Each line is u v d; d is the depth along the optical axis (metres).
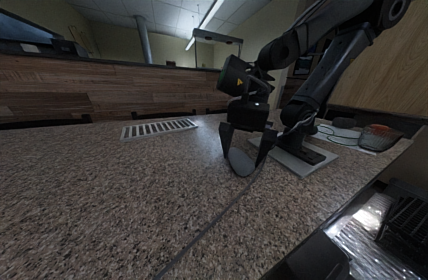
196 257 0.141
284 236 0.164
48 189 0.218
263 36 2.575
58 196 0.206
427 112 0.880
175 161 0.310
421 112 0.901
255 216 0.187
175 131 0.487
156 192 0.221
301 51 0.229
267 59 0.236
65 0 2.527
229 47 3.874
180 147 0.377
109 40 3.638
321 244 0.261
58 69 1.017
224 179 0.258
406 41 0.944
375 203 0.543
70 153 0.324
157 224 0.171
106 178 0.247
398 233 0.364
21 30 2.405
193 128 0.534
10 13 1.554
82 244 0.148
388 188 1.289
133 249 0.145
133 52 3.983
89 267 0.130
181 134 0.472
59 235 0.155
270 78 0.245
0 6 1.436
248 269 0.133
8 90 0.953
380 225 0.455
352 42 0.250
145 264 0.134
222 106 1.886
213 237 0.160
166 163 0.300
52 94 1.062
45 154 0.316
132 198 0.208
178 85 1.478
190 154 0.343
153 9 2.710
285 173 0.283
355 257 0.366
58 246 0.145
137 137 0.411
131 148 0.360
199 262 0.137
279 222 0.181
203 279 0.125
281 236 0.164
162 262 0.136
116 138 0.418
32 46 1.017
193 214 0.187
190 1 2.393
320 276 0.217
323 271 0.223
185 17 2.986
